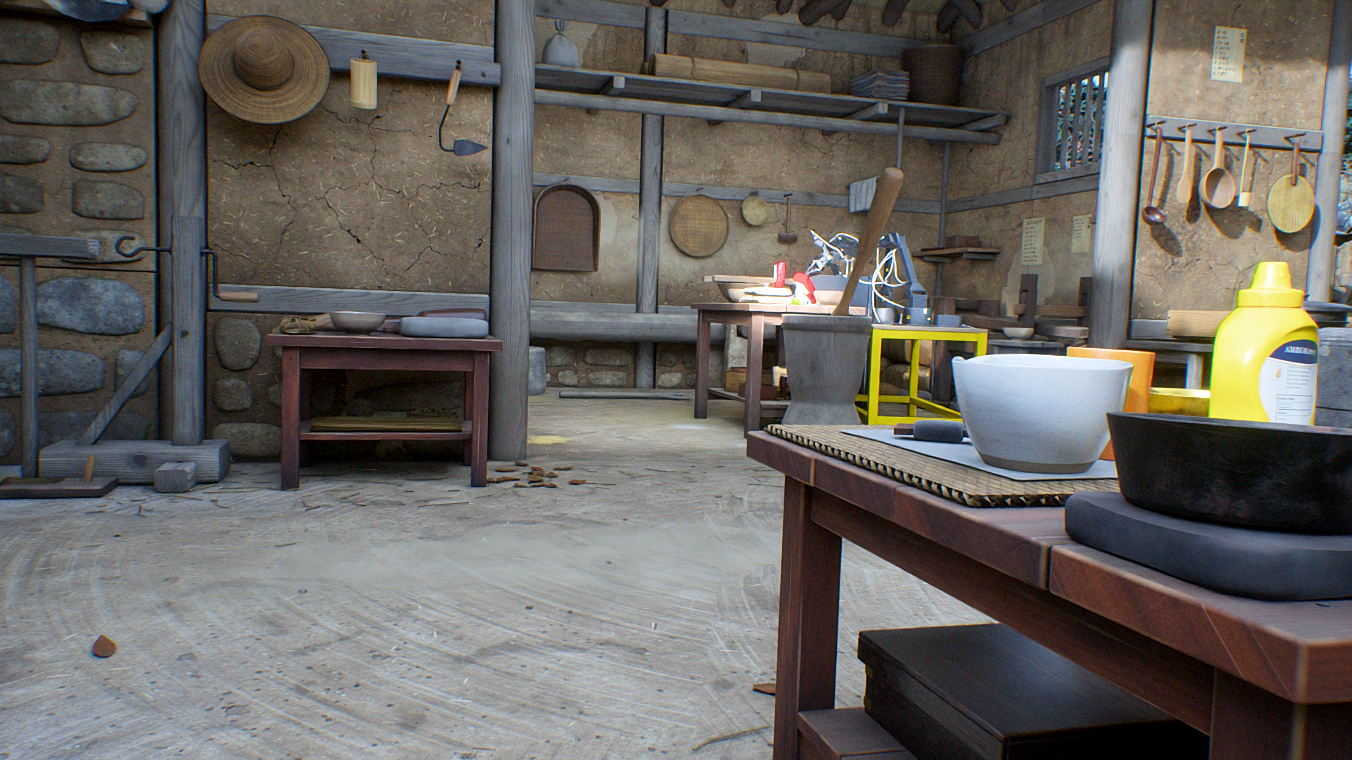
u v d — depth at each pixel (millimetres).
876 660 1070
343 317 2815
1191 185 4181
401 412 3364
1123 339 4119
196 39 3110
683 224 6697
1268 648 471
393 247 3326
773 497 2961
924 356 6569
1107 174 4103
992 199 6701
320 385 3276
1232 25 4168
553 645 1607
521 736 1268
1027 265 6340
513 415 3455
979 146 6890
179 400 2868
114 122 3077
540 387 6026
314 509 2571
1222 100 4187
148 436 3158
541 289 6561
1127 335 4174
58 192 3051
